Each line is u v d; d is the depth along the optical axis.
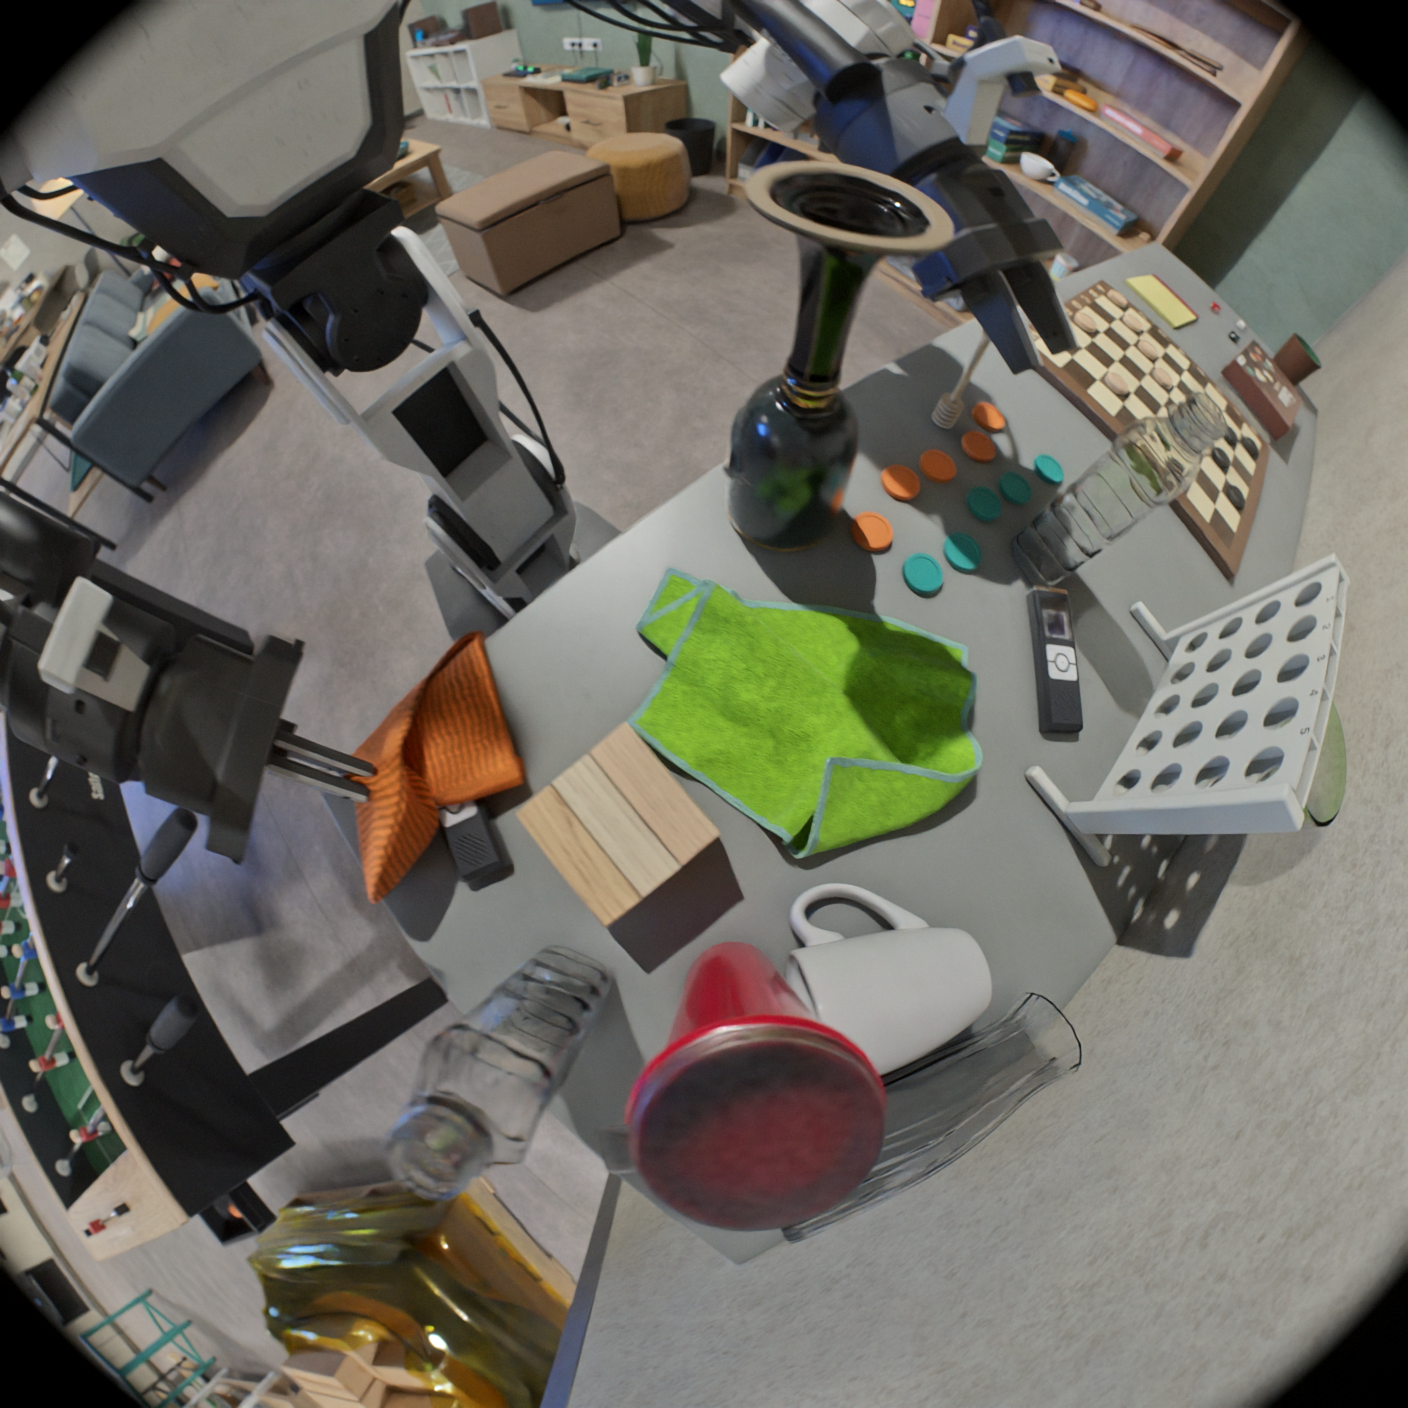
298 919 1.114
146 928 0.450
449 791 0.290
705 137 1.572
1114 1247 0.102
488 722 0.311
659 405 1.435
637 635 0.336
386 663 1.267
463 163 1.978
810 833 0.308
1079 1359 0.058
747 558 0.348
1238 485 0.366
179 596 1.329
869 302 1.566
